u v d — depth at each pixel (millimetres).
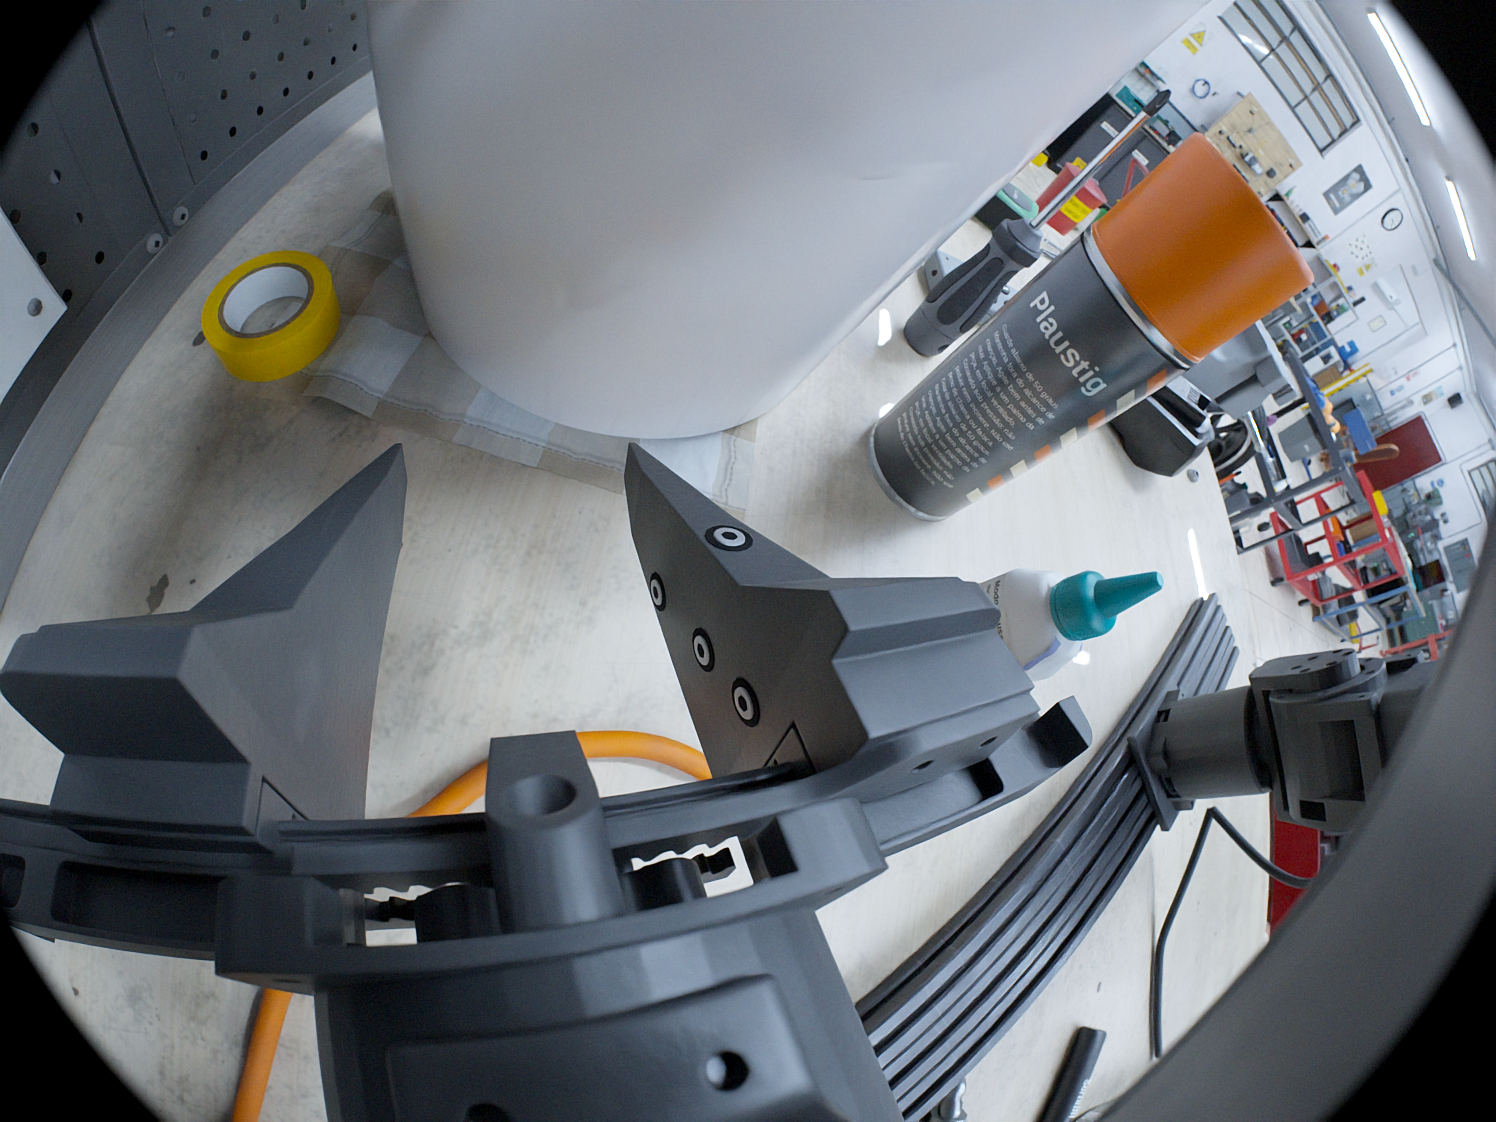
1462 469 4102
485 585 179
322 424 174
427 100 92
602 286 135
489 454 197
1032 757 81
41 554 105
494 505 191
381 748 146
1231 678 355
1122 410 175
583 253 124
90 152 78
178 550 135
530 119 90
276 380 170
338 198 209
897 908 188
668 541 103
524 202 111
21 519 97
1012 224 238
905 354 315
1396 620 4786
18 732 82
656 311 144
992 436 205
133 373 142
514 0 66
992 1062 170
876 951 177
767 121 88
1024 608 178
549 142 95
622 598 197
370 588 85
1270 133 2810
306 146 199
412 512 178
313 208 202
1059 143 3649
